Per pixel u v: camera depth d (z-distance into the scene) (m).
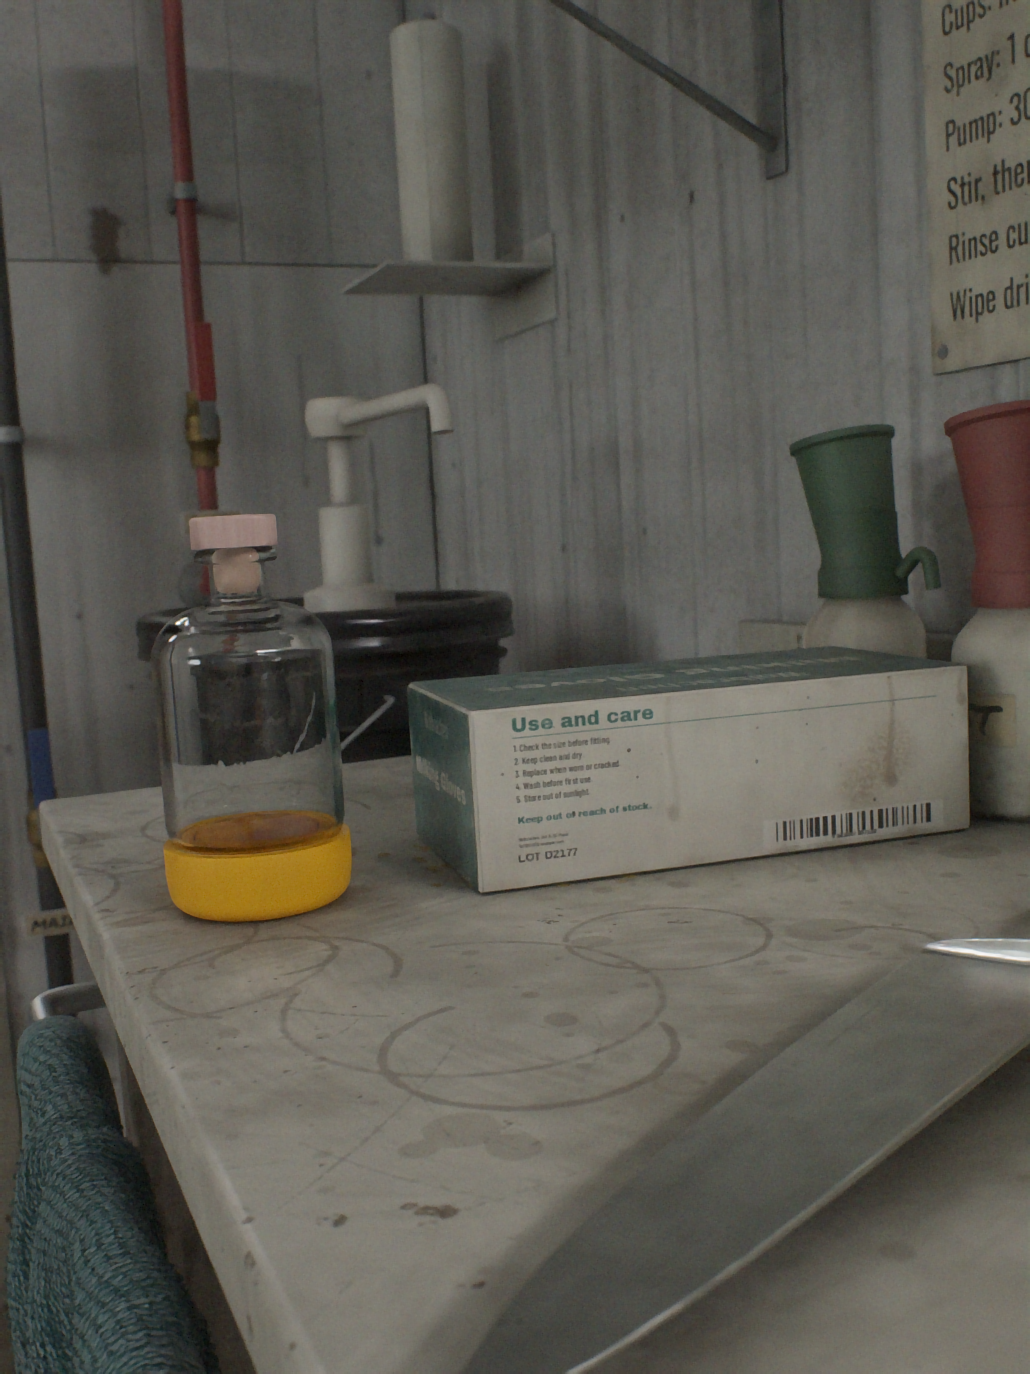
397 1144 0.331
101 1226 0.420
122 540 1.501
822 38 0.881
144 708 1.526
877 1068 0.328
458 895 0.554
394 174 1.586
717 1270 0.244
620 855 0.565
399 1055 0.387
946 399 0.810
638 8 1.089
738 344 1.006
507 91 1.332
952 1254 0.267
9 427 1.373
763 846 0.583
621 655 1.227
